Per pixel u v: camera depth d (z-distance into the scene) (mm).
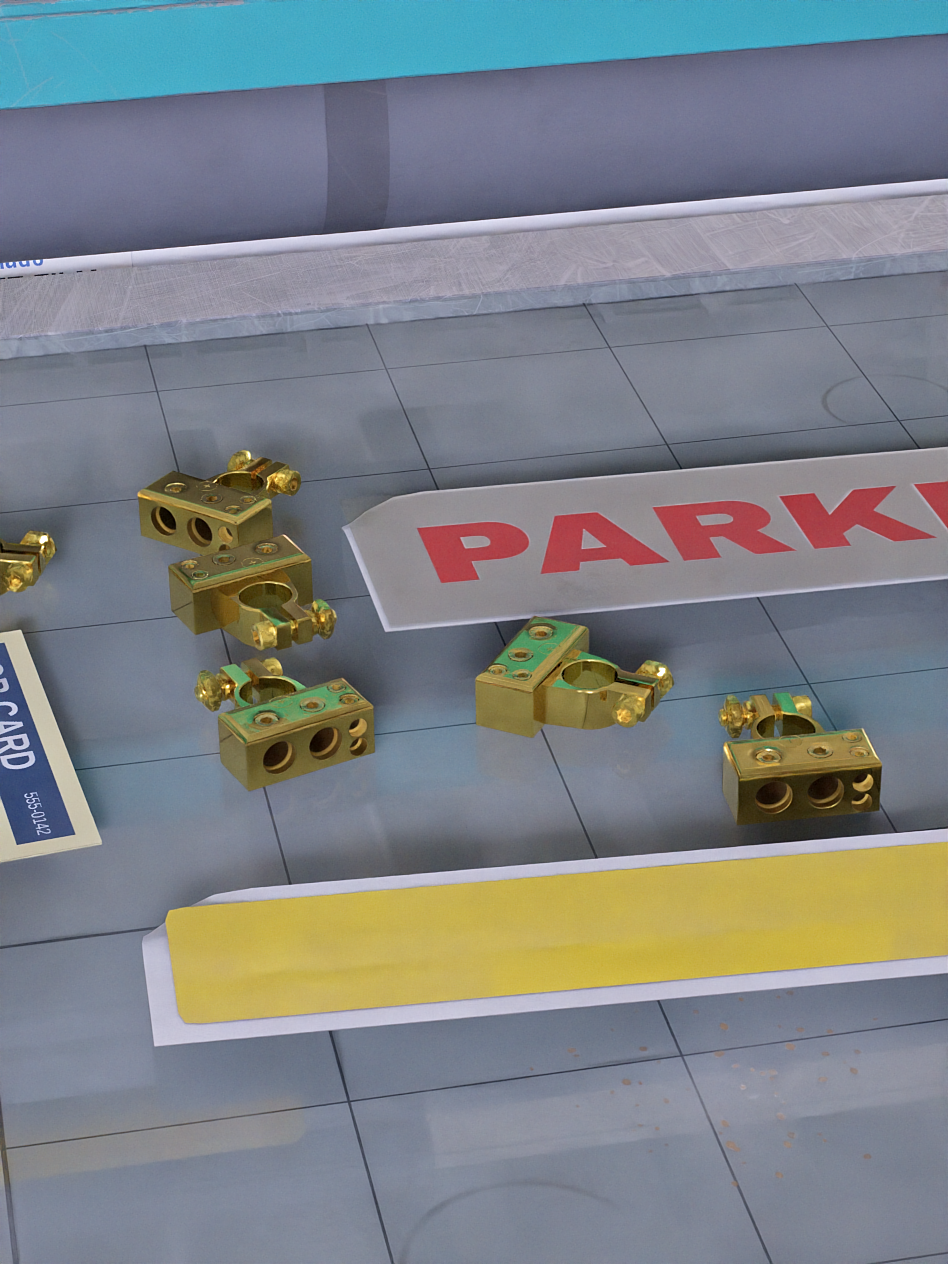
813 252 1422
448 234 1506
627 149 1252
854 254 1419
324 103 1217
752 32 1224
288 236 1268
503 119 1233
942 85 1265
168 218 1232
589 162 1252
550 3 1202
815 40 1232
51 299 1386
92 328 1357
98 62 1176
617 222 1520
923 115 1270
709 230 1447
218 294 1388
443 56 1203
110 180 1212
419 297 1382
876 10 1231
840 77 1255
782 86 1251
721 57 1244
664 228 1450
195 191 1223
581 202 1276
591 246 1432
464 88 1227
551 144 1243
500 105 1231
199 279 1403
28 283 1402
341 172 1231
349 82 1218
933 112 1270
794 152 1270
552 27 1206
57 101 1180
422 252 1428
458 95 1227
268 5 1179
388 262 1418
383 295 1385
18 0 1161
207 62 1185
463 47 1203
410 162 1235
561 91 1234
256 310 1372
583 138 1244
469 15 1197
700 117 1250
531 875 961
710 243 1433
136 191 1218
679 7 1213
